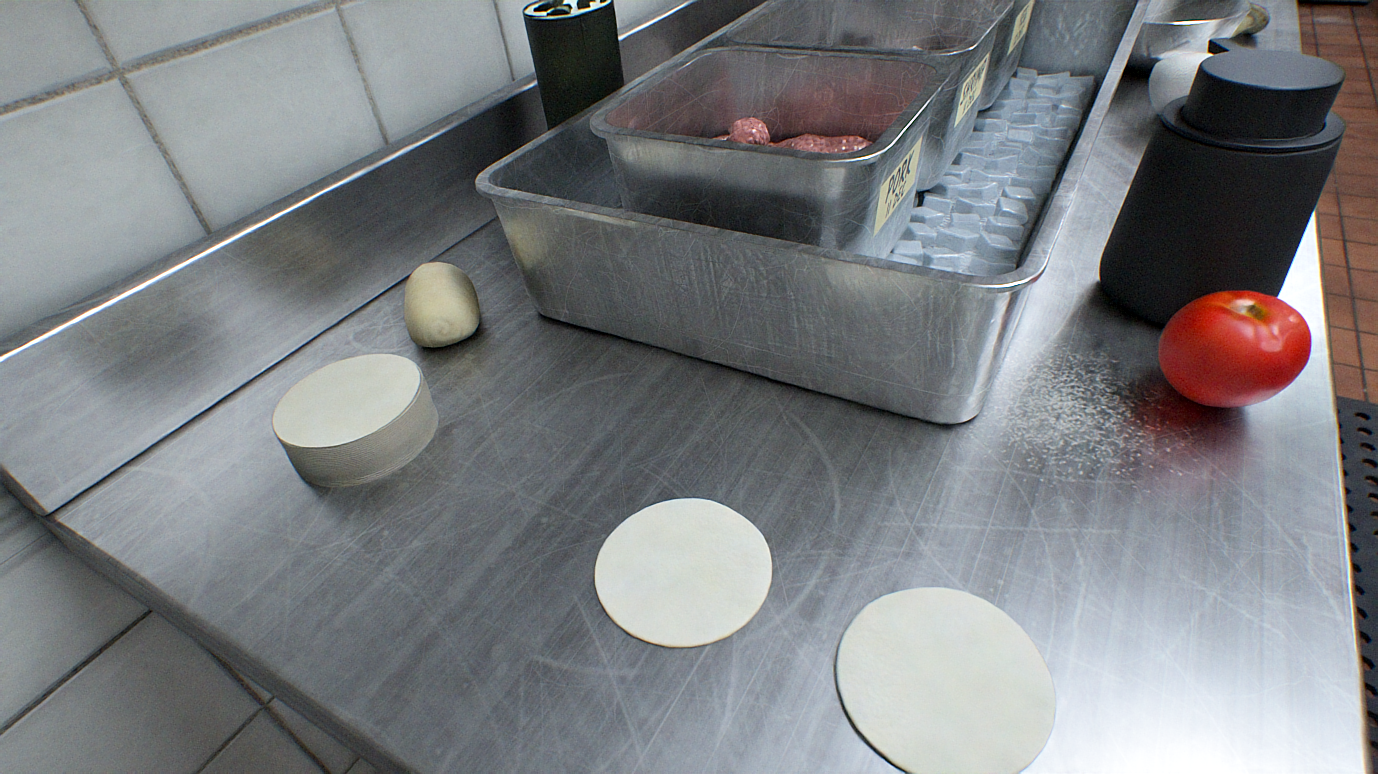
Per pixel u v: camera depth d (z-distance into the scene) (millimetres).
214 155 462
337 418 405
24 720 455
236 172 476
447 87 602
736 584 333
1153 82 663
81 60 392
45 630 452
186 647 536
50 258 404
